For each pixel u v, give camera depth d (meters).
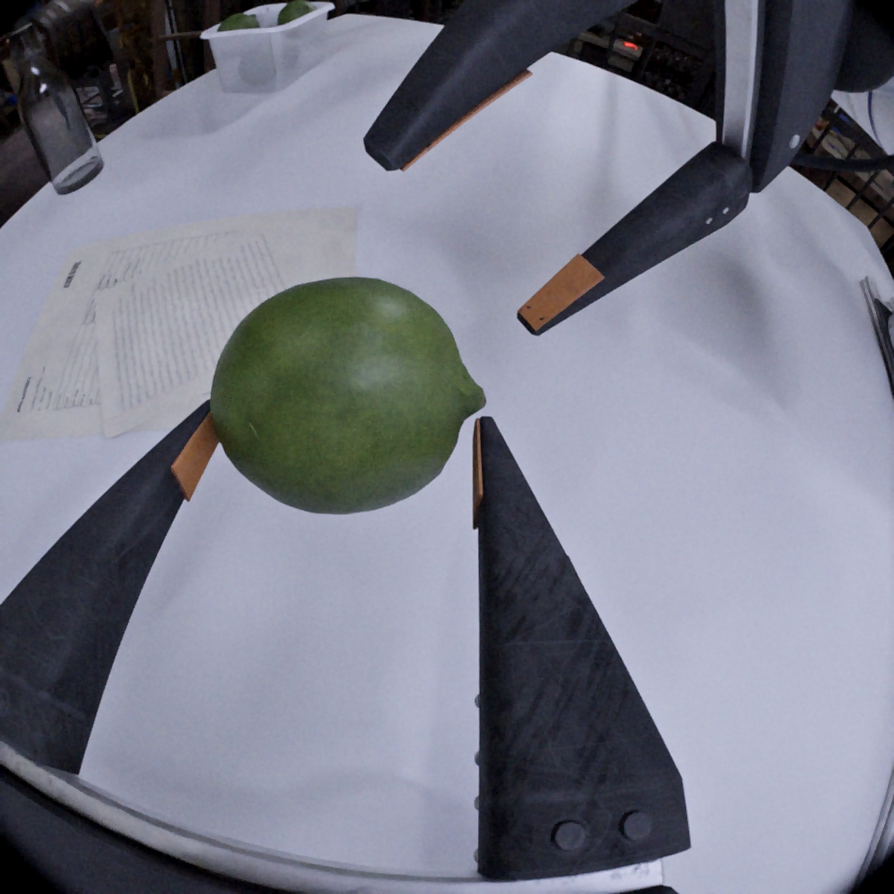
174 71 1.256
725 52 0.079
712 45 0.739
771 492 0.282
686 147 0.526
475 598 0.228
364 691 0.199
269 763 0.174
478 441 0.107
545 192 0.391
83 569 0.064
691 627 0.233
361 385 0.082
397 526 0.239
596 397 0.292
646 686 0.215
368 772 0.181
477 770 0.188
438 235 0.340
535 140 0.441
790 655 0.229
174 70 1.252
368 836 0.164
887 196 0.894
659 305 0.343
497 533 0.084
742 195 0.116
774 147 0.096
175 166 0.358
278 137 0.390
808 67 0.065
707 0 0.634
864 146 0.711
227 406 0.088
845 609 0.247
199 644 0.195
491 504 0.090
